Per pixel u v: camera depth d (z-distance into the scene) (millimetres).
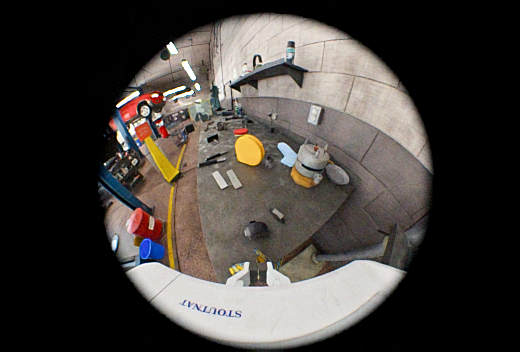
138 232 492
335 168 476
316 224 297
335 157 491
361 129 295
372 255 241
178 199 1283
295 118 635
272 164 474
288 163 499
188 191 1410
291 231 285
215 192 376
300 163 361
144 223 593
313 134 567
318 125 502
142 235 543
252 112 1177
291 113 643
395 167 202
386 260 92
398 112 115
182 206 1208
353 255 359
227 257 222
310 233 277
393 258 81
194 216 1131
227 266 204
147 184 1433
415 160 111
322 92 364
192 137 3146
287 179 438
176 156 2206
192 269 675
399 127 136
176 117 6082
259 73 491
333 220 647
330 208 338
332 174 455
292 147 648
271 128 778
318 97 402
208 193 371
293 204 352
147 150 1249
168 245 780
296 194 383
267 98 785
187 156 2166
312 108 441
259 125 984
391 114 144
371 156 298
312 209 337
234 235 270
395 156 191
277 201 360
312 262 786
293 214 325
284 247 251
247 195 374
